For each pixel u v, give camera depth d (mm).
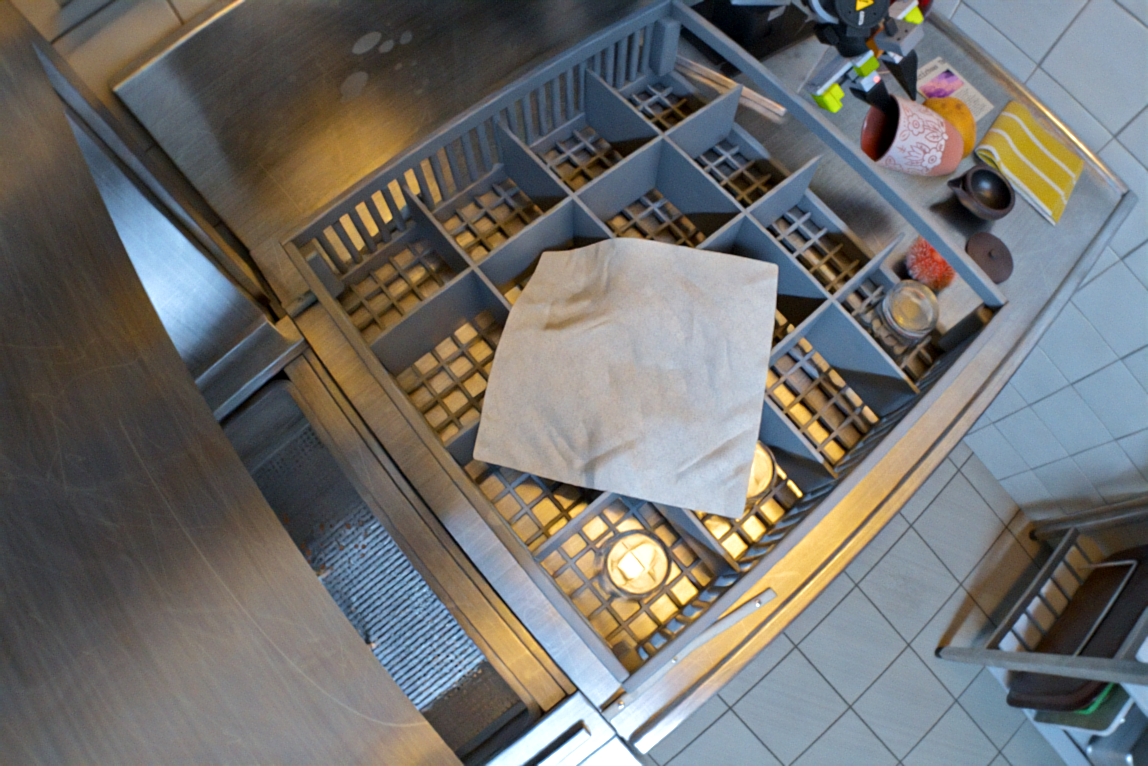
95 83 449
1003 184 745
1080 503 1287
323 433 706
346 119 682
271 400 734
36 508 90
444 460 521
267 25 513
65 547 92
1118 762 1070
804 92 810
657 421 571
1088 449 1179
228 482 193
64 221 188
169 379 202
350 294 716
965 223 755
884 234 747
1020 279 734
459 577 650
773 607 622
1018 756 1319
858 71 617
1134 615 955
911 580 1461
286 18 522
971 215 759
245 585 153
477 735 708
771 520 648
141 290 233
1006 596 1444
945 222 755
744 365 583
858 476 520
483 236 725
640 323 597
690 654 609
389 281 712
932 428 677
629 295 603
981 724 1349
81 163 251
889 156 651
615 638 613
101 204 247
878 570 1469
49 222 174
